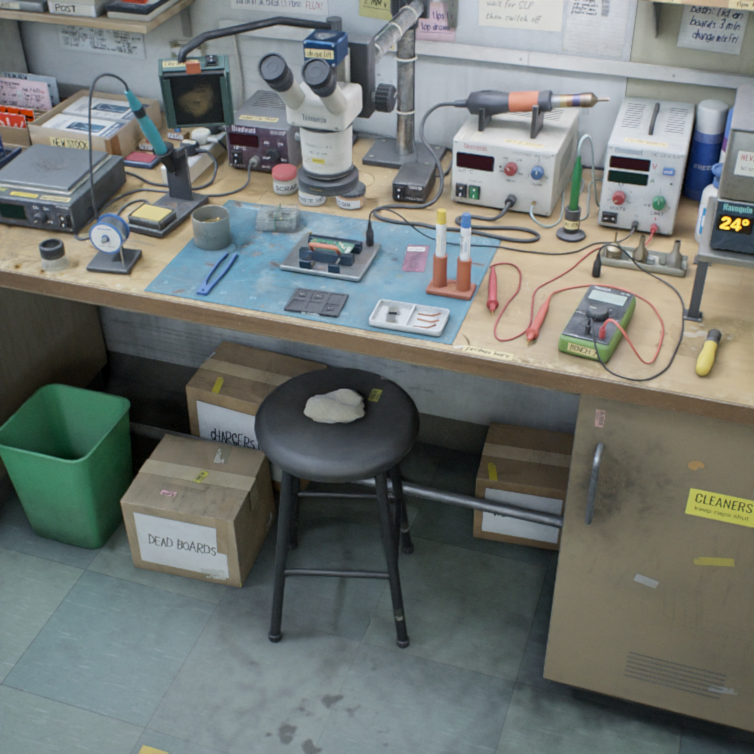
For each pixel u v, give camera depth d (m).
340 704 1.966
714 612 1.691
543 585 2.192
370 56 1.601
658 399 1.475
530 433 2.315
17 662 2.049
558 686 1.992
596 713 1.944
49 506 2.228
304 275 1.713
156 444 2.562
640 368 1.506
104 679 2.016
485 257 1.752
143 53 2.185
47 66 2.283
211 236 1.762
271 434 1.853
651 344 1.553
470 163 1.848
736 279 1.693
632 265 1.713
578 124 1.978
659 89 1.893
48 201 1.806
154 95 2.238
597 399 1.527
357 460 1.800
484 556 2.258
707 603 1.685
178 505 2.118
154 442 2.568
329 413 1.869
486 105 1.829
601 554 1.697
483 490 2.217
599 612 1.774
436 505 2.384
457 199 1.897
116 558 2.265
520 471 2.217
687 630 1.733
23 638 2.096
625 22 1.844
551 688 1.989
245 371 2.388
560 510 2.201
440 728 1.922
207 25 2.105
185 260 1.754
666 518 1.612
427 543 2.290
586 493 1.635
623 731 1.913
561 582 1.762
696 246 1.777
